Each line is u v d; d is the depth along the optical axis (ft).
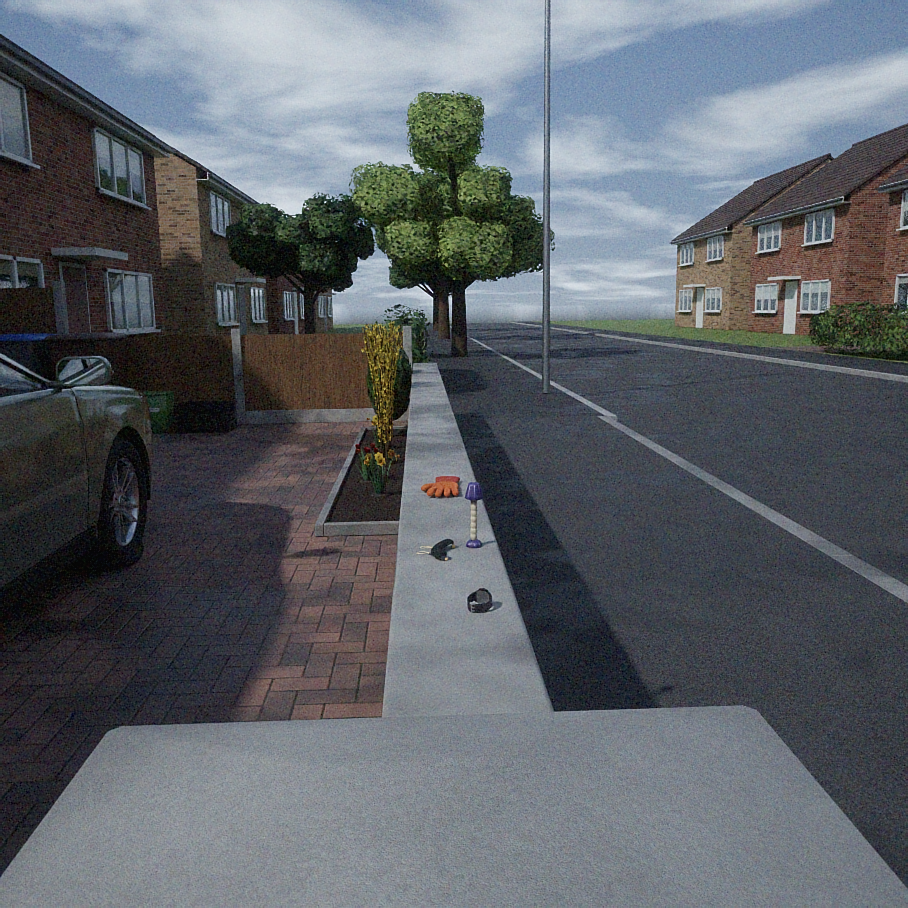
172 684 9.233
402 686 4.358
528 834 0.945
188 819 1.096
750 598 11.641
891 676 9.151
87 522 12.075
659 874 0.918
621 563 13.313
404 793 1.029
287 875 0.887
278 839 0.962
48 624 11.080
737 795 1.190
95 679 9.390
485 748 1.175
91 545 12.348
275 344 30.096
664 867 0.935
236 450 24.742
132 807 1.198
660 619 10.916
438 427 13.830
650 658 9.715
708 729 1.401
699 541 14.480
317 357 30.226
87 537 12.113
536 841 0.932
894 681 9.029
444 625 5.187
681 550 13.966
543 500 17.731
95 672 9.574
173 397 29.162
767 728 1.515
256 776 1.136
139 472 14.214
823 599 11.556
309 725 1.498
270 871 0.907
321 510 17.155
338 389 30.462
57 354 27.149
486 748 1.175
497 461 22.310
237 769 1.180
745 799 1.187
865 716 8.277
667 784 1.142
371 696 8.872
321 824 0.969
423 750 1.173
